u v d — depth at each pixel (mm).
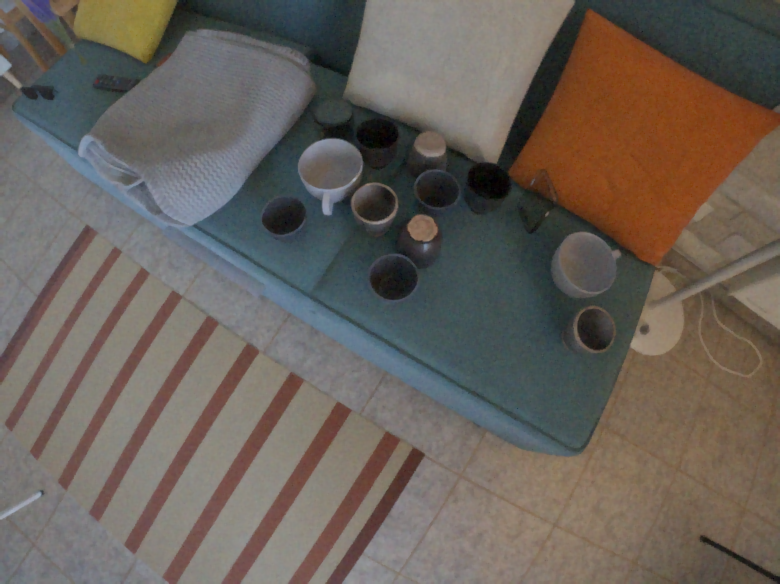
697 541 1005
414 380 969
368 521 1044
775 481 1052
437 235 734
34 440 1073
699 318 1220
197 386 1144
